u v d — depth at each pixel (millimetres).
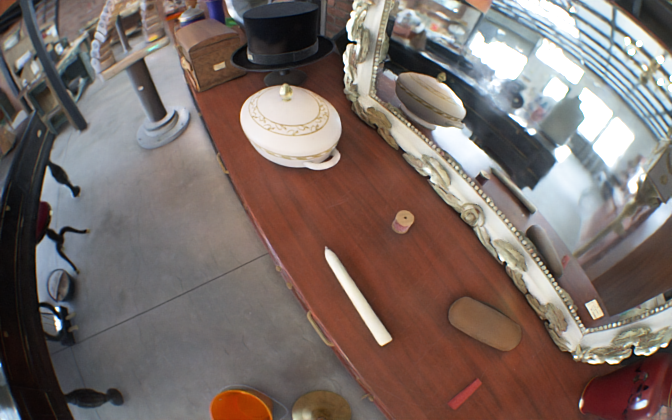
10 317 360
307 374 1122
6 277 431
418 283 445
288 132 458
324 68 799
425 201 536
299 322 1268
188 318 1224
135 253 1390
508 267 449
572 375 315
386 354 378
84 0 2240
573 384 302
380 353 379
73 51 1896
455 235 497
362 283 443
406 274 453
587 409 233
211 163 1786
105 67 1109
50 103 1916
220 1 826
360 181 555
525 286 415
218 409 821
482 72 363
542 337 376
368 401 1049
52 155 1857
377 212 518
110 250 1378
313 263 459
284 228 491
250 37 556
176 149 1858
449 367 362
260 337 1211
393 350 382
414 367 365
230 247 1465
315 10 531
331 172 564
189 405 949
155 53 2998
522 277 422
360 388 1089
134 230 1473
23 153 748
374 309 419
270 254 1387
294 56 606
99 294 1205
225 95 710
